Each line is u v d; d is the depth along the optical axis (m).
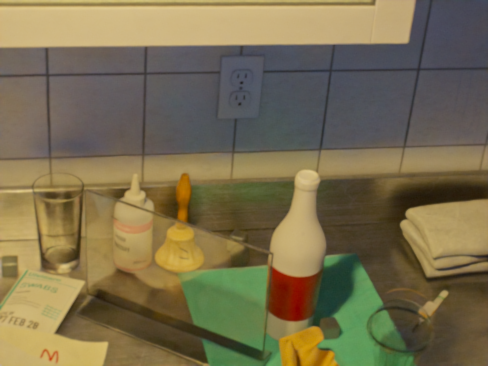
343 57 1.700
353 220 1.870
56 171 1.718
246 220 1.826
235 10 1.265
